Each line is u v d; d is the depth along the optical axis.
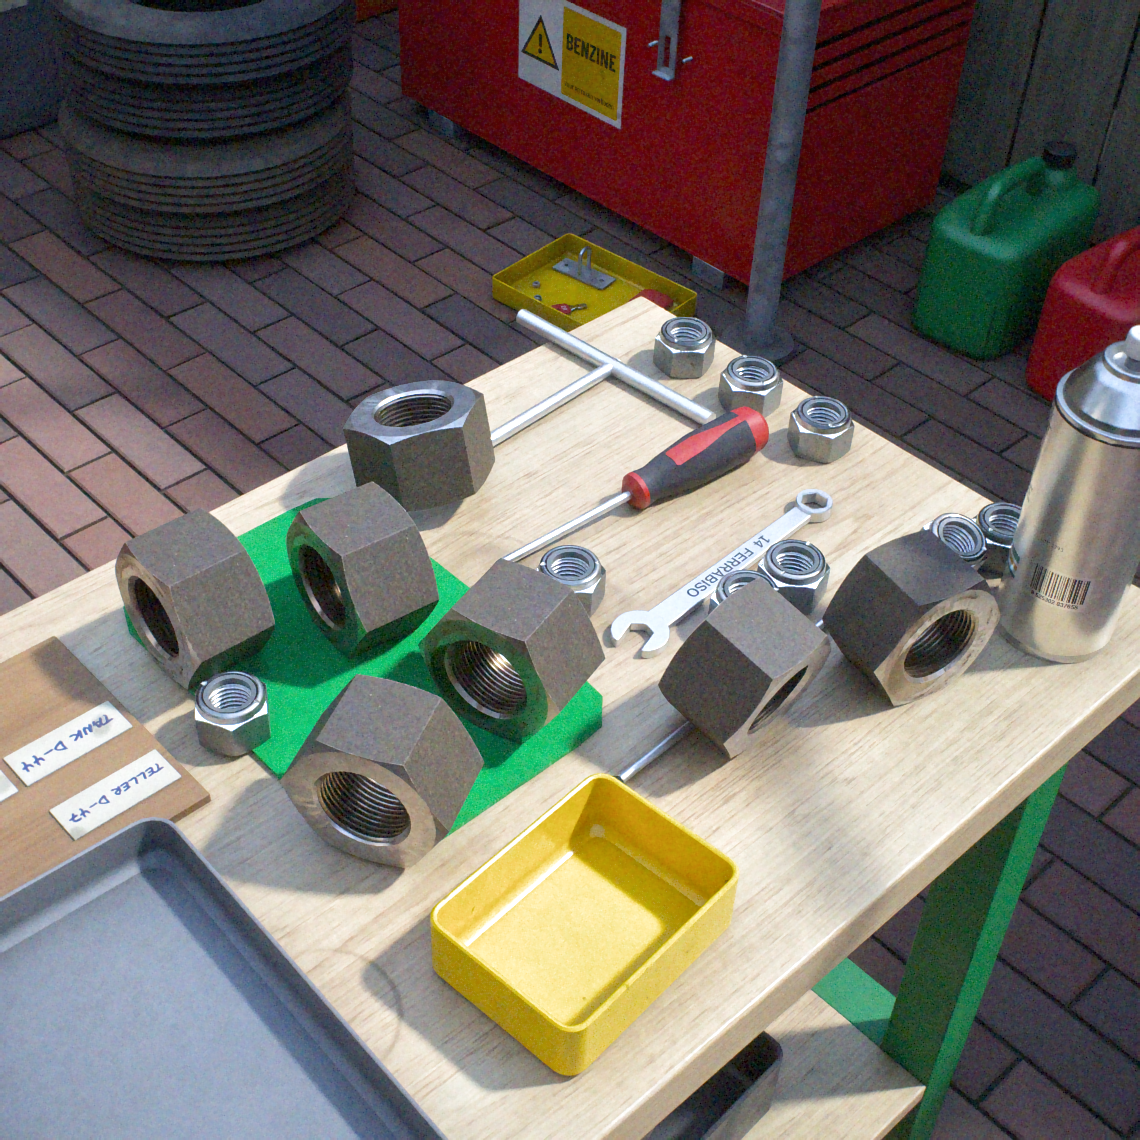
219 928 0.745
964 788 0.824
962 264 2.133
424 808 0.733
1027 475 2.022
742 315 2.274
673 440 1.033
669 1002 0.726
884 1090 1.206
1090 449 0.802
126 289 2.285
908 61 2.216
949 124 2.380
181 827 0.791
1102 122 2.287
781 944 0.751
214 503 1.935
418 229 2.430
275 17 2.117
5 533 1.883
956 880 1.073
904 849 0.794
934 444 2.064
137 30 2.084
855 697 0.870
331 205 2.369
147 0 2.372
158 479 1.964
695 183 2.258
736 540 0.963
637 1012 0.710
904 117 2.284
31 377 2.119
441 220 2.441
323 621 0.879
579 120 2.380
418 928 0.751
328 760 0.734
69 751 0.815
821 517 0.974
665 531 0.967
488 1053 0.704
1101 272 2.008
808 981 0.764
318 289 2.288
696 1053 0.708
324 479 0.993
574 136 2.404
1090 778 1.654
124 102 2.177
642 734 0.845
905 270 2.376
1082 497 0.820
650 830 0.768
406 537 0.843
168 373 2.133
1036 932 1.511
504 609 0.799
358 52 2.862
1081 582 0.853
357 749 0.728
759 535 0.957
